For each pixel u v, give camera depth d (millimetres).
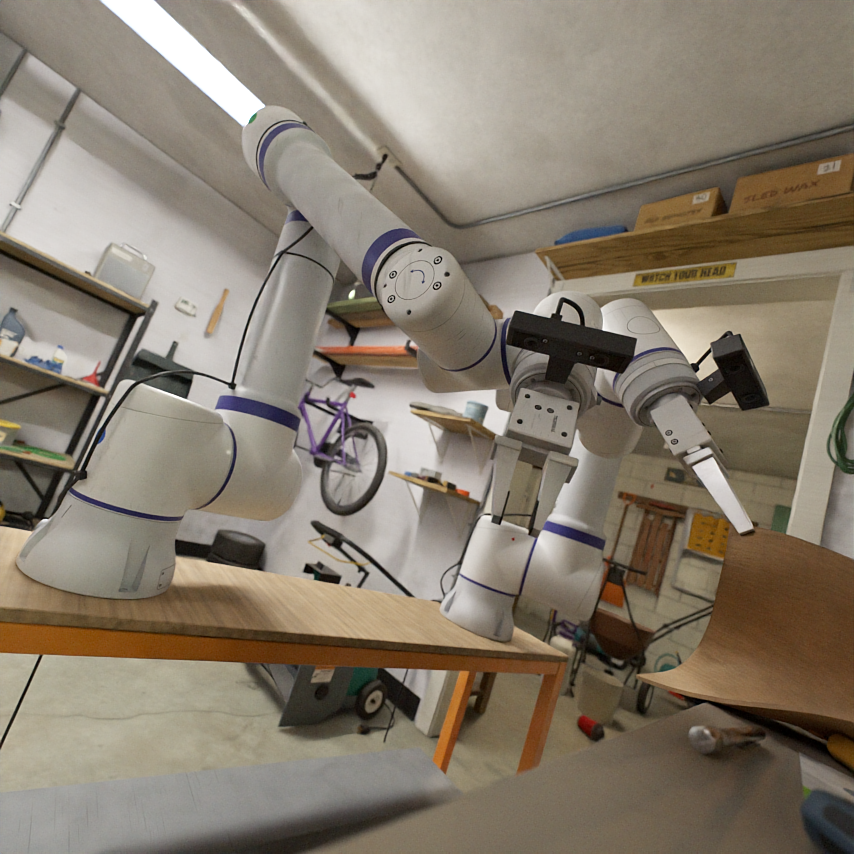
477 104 1654
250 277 3135
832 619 420
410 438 2517
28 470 2443
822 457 1306
